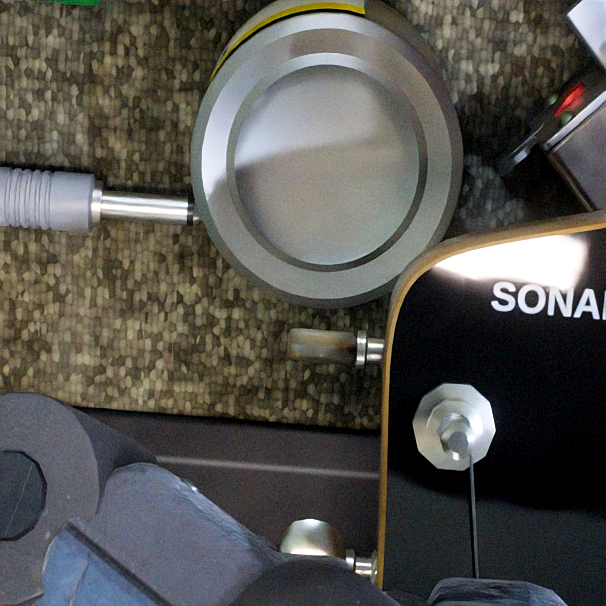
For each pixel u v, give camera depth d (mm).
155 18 372
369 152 337
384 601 130
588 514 285
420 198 338
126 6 371
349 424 398
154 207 374
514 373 282
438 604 160
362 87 332
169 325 392
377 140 336
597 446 284
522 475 285
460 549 287
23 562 135
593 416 283
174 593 129
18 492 136
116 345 393
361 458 396
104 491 135
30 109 378
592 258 279
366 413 397
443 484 285
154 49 374
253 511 400
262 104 333
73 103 378
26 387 396
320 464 397
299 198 339
